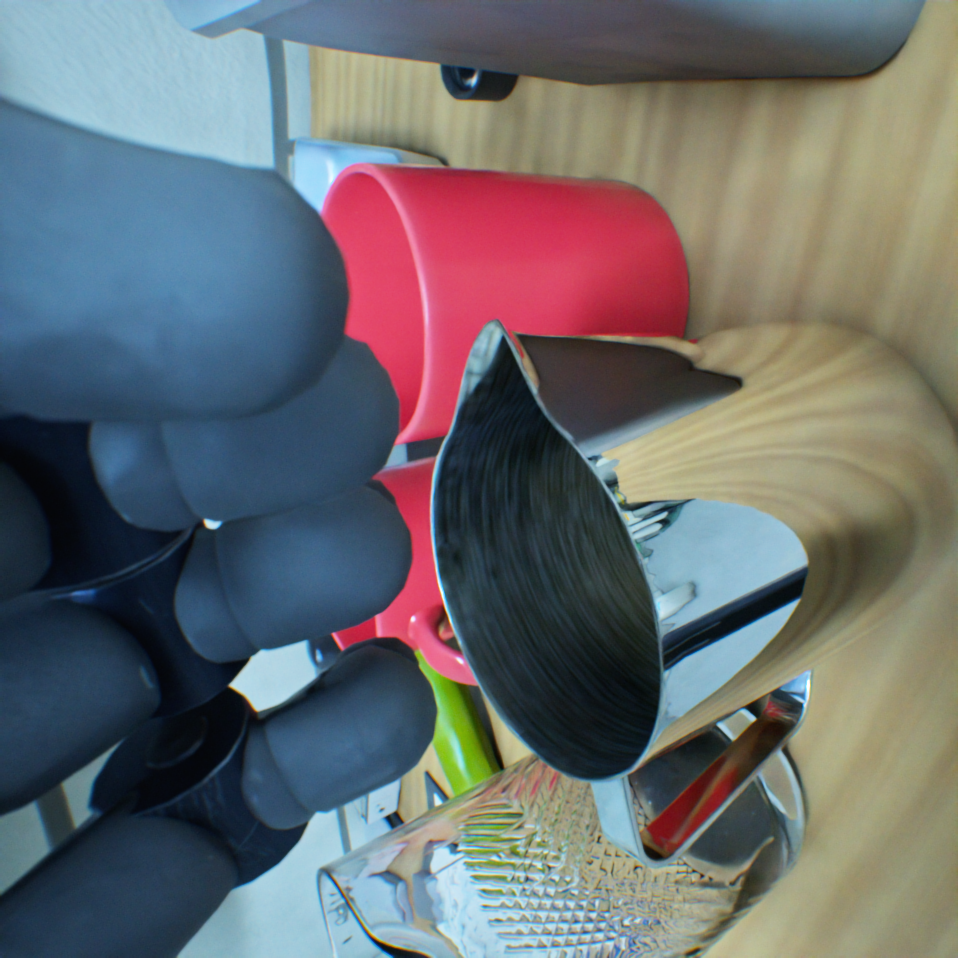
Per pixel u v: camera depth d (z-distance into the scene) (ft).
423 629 0.804
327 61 1.291
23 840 1.749
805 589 0.389
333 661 1.529
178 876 0.170
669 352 0.434
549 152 0.841
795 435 0.404
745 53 0.476
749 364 0.439
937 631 0.590
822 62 0.477
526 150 0.875
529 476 0.570
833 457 0.412
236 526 0.180
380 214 0.684
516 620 0.552
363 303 0.738
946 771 0.609
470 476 0.514
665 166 0.706
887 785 0.664
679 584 0.334
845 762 0.701
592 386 0.389
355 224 0.679
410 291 0.771
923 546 0.475
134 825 0.170
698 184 0.680
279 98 1.366
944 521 0.493
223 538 0.177
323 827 2.484
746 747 0.588
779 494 0.380
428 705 0.212
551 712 0.500
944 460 0.490
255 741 0.189
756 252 0.647
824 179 0.575
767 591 0.368
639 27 0.423
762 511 0.370
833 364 0.469
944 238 0.510
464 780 1.296
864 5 0.425
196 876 0.173
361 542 0.185
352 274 0.718
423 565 0.816
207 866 0.176
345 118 1.278
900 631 0.619
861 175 0.548
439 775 1.691
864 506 0.419
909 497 0.452
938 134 0.492
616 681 0.542
